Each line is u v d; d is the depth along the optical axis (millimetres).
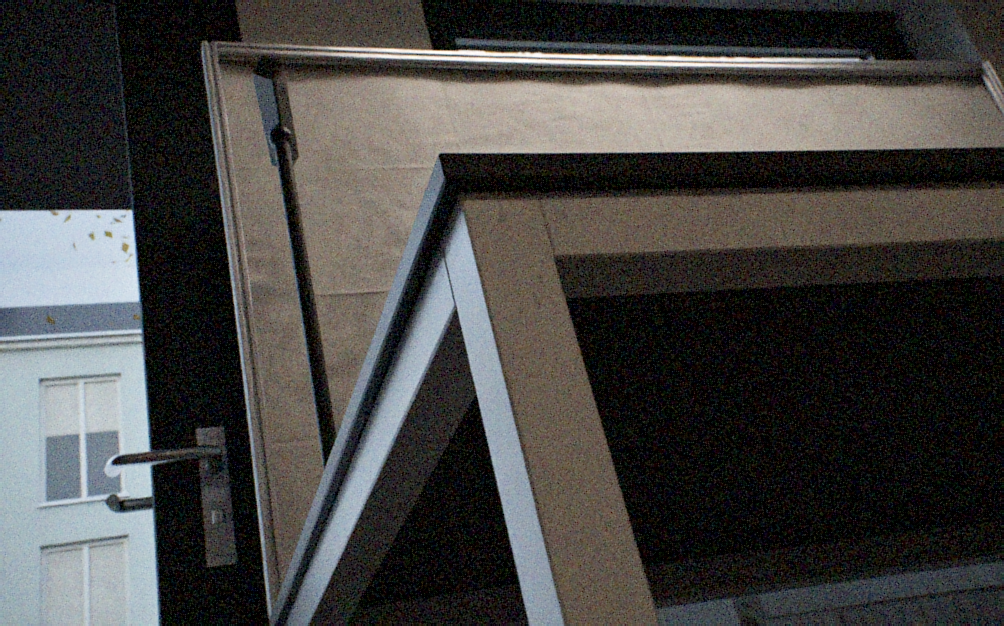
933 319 879
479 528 1095
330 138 1660
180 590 1456
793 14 2690
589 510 503
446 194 581
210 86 1612
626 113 1859
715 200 628
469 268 570
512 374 529
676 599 1362
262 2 2037
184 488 1526
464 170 575
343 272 1542
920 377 989
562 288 567
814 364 909
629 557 496
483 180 577
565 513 499
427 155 1689
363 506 836
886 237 649
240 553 1500
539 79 1845
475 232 568
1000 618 1669
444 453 901
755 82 1994
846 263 657
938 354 949
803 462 1138
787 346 864
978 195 690
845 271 666
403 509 862
